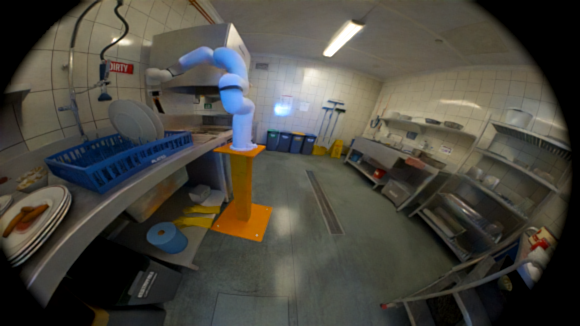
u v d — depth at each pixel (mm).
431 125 1208
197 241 659
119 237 492
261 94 2621
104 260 277
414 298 275
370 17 503
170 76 427
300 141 2955
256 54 1999
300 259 791
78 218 111
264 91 2578
